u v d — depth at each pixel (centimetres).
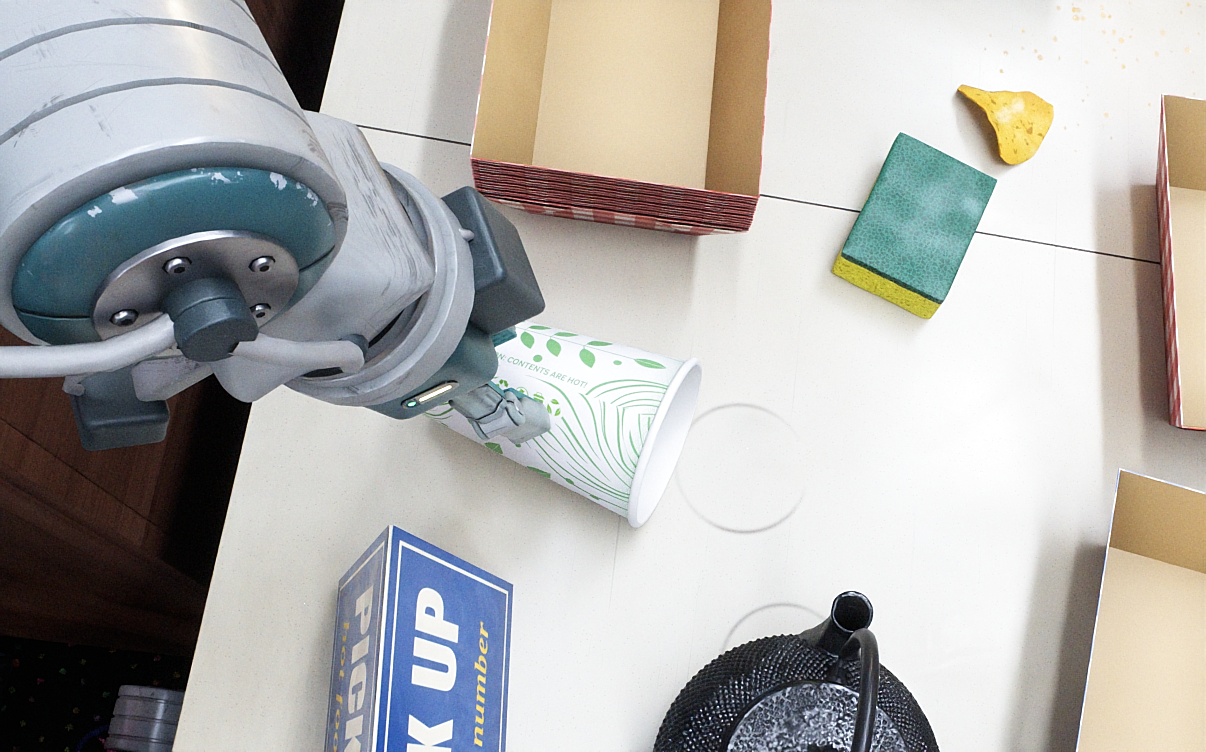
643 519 50.5
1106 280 59.6
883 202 56.0
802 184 58.3
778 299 56.4
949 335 57.4
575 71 54.6
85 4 20.0
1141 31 64.2
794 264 57.0
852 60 60.7
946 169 57.1
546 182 48.9
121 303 21.3
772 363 55.5
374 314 28.0
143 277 20.9
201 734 47.2
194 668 47.8
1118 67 63.3
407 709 40.4
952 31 62.2
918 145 57.2
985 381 57.0
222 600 48.7
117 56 19.9
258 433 50.7
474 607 46.5
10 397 54.7
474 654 46.3
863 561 53.6
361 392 30.8
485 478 51.8
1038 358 57.8
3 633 131.9
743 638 51.8
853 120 59.7
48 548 75.9
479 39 57.5
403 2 57.4
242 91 21.1
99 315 21.2
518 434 41.7
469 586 46.1
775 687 45.1
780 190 58.0
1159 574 55.8
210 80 20.7
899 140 57.1
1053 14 63.5
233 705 47.7
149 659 141.2
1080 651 54.2
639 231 56.2
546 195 50.0
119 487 68.1
